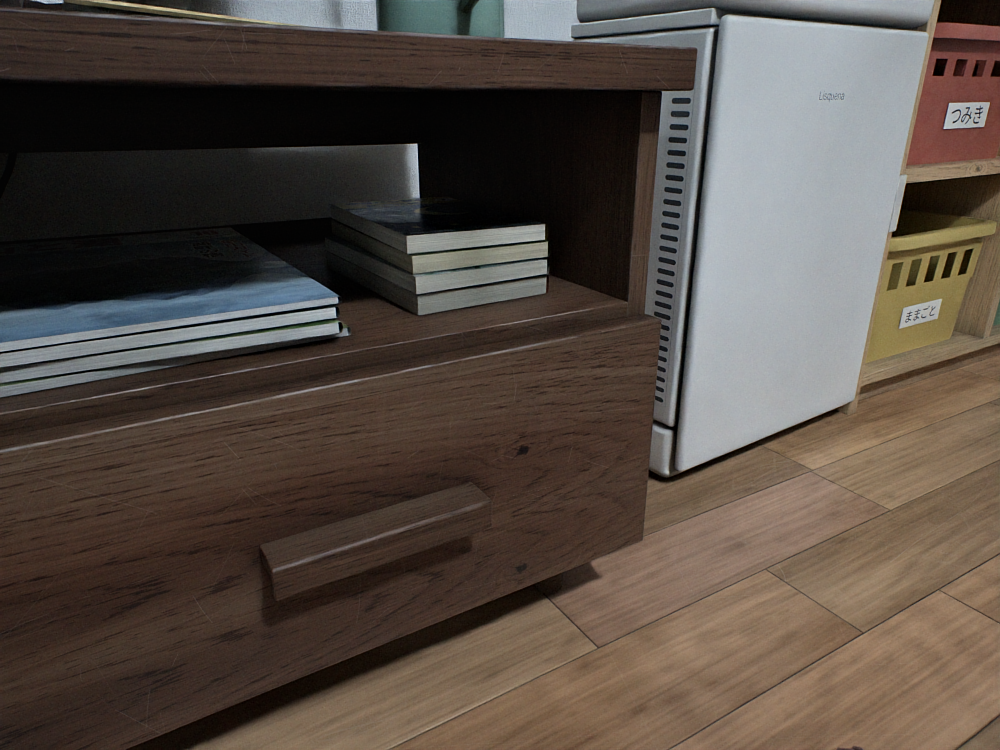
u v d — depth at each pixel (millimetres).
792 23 711
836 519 794
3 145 614
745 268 786
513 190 663
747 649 607
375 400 439
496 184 687
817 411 976
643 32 745
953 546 749
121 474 374
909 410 1072
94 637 394
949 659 599
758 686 569
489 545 528
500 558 538
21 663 378
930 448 956
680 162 734
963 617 648
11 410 358
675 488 854
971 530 777
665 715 542
